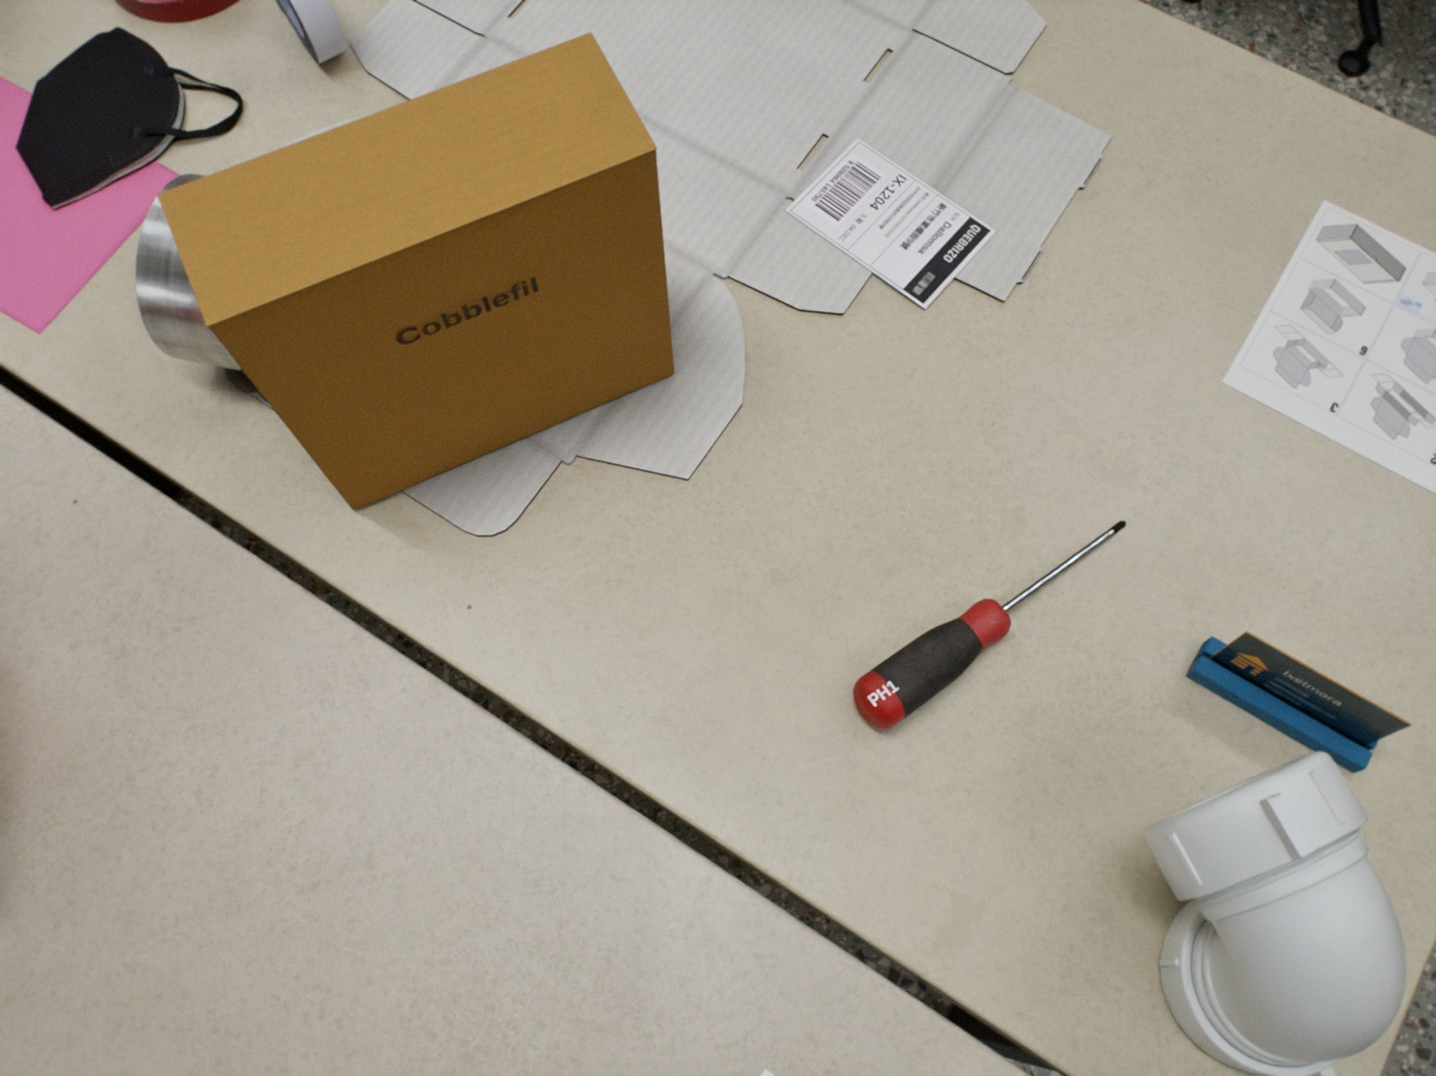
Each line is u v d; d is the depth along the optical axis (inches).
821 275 29.38
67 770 25.23
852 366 28.60
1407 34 71.19
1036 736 25.39
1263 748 25.27
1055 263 29.61
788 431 27.99
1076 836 24.64
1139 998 23.52
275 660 26.07
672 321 28.94
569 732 25.47
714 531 27.10
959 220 29.90
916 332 28.93
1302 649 26.04
